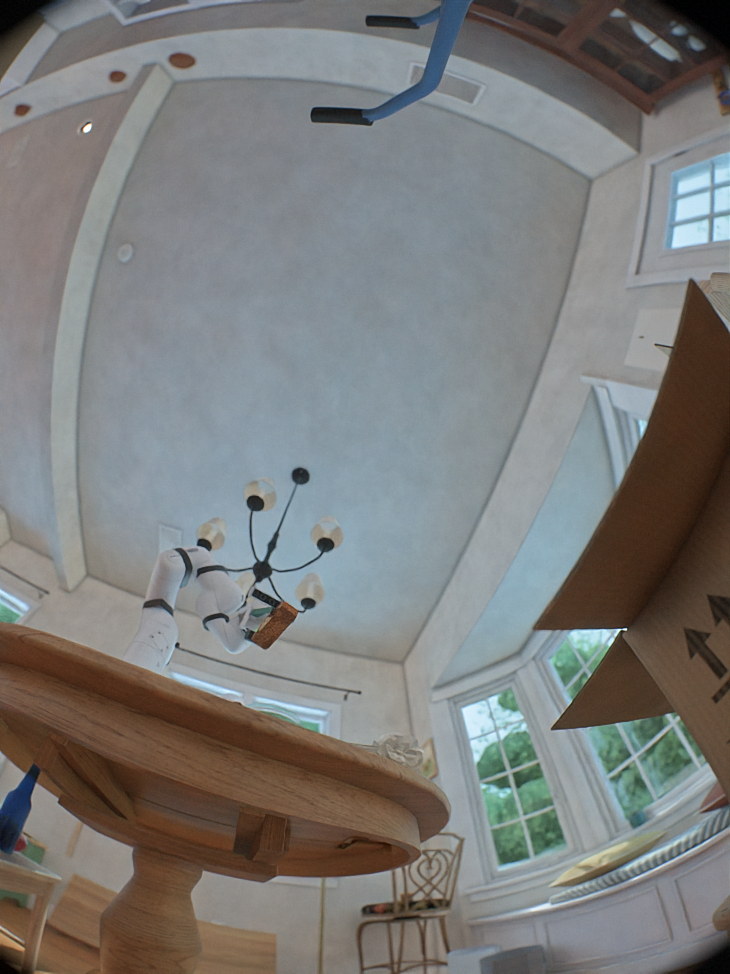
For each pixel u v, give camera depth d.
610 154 1.054
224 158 1.429
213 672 2.348
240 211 1.607
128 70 0.756
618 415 1.416
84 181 1.152
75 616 2.218
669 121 0.564
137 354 1.942
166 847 0.318
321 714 2.362
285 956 0.639
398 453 2.246
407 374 2.047
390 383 2.069
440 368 2.030
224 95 1.178
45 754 0.269
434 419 2.158
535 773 5.683
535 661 2.042
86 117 1.033
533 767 5.743
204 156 1.405
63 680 0.274
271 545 1.457
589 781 1.166
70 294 1.529
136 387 2.032
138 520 2.432
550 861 0.898
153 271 1.725
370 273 1.800
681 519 0.216
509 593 1.980
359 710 2.434
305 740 0.297
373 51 0.837
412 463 2.274
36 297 1.675
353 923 0.906
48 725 0.219
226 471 2.284
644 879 0.335
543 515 1.770
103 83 0.801
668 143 0.656
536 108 0.974
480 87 0.966
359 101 1.269
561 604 0.226
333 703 2.422
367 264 1.777
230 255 1.726
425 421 2.163
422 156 1.461
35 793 0.917
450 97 1.133
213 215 1.604
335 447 2.228
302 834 0.470
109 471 2.267
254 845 0.364
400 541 2.504
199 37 0.621
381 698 2.598
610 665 0.291
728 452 0.196
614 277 1.312
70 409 1.978
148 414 2.110
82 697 0.265
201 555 0.830
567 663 6.737
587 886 0.492
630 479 0.186
